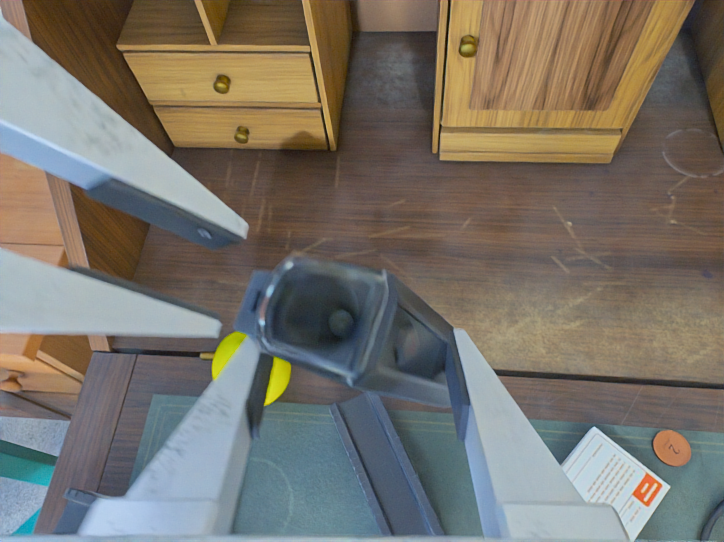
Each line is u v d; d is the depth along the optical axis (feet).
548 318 1.613
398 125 2.002
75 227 1.494
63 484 1.492
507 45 1.468
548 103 1.634
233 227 0.419
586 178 1.835
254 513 1.422
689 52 2.065
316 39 1.554
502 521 0.354
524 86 1.585
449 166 1.898
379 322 0.395
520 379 1.535
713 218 1.730
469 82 1.599
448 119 1.737
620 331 1.580
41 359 1.866
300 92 1.724
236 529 1.408
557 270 1.684
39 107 0.329
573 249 1.714
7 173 2.001
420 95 2.063
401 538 0.296
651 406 1.477
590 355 1.553
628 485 1.352
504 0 1.355
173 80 1.726
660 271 1.658
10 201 1.939
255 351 0.513
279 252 1.784
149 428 1.544
